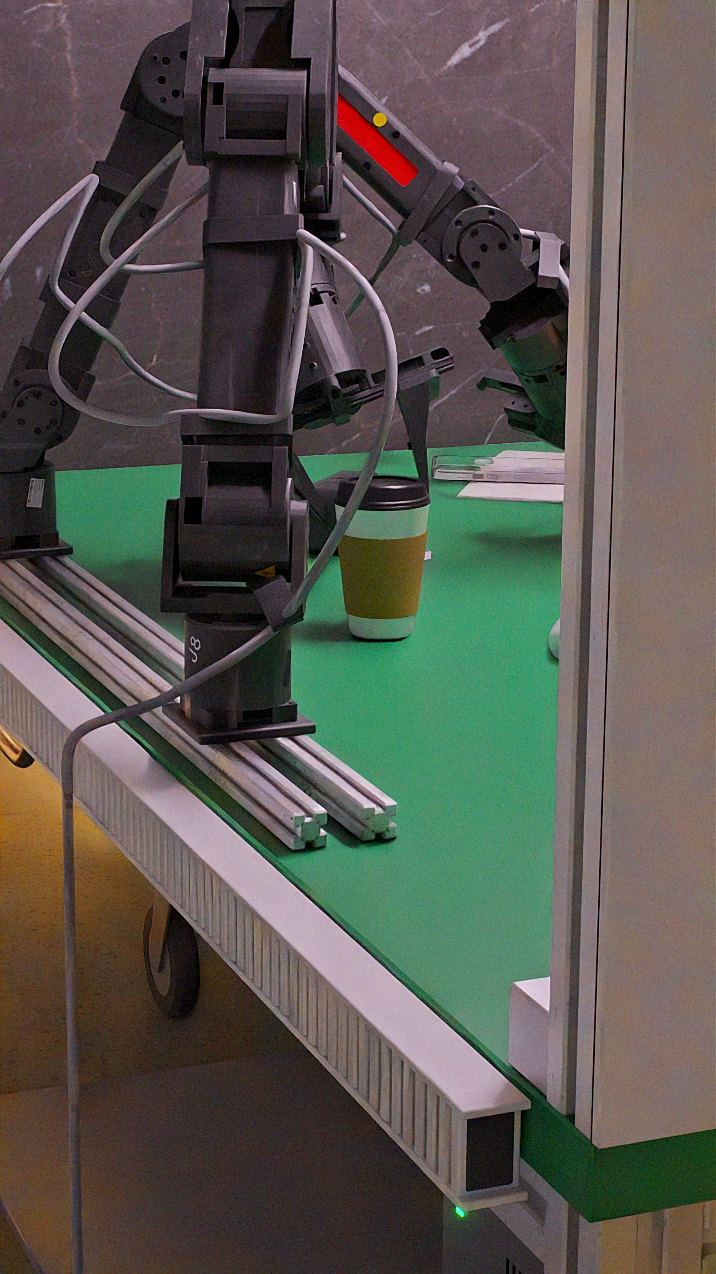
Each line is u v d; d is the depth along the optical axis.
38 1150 2.333
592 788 0.942
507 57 2.407
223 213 1.482
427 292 2.433
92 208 1.831
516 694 1.596
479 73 2.401
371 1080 1.099
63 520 2.119
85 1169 2.295
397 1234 2.178
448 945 1.172
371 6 2.346
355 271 1.415
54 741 1.567
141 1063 3.106
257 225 1.475
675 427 0.904
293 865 1.278
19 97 2.245
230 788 1.383
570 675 0.951
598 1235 0.994
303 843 1.300
